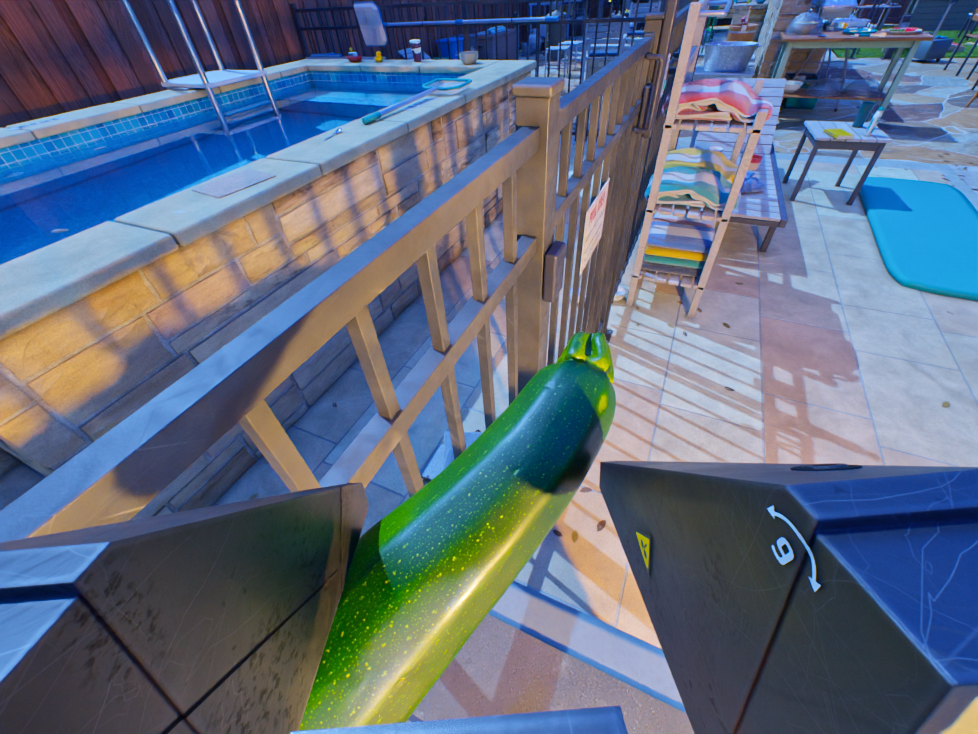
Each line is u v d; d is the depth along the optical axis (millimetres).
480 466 123
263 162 1596
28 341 960
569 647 375
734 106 1604
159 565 54
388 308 2242
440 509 118
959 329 2037
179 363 1291
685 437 1655
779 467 67
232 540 69
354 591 111
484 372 654
